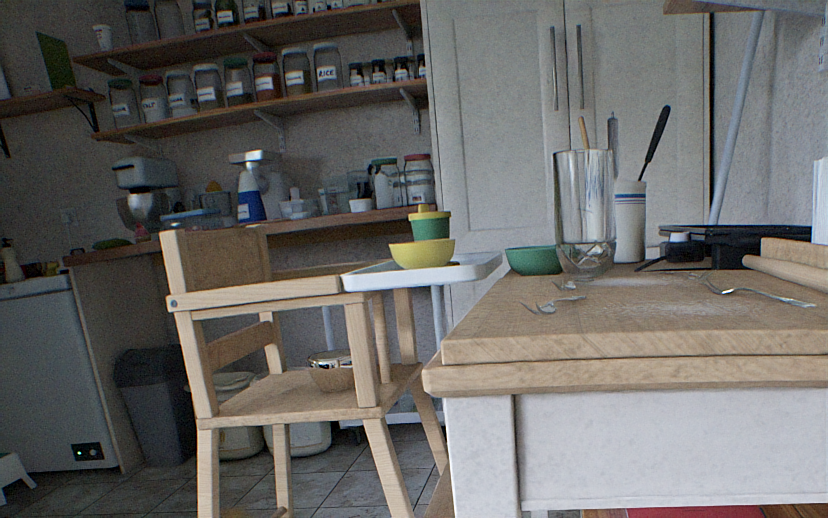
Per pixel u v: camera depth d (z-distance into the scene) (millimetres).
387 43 2363
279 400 1173
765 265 761
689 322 457
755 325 437
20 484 2642
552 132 1965
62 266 2846
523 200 2071
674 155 1965
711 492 489
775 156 1405
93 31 2403
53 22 2399
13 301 2351
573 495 500
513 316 528
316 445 2607
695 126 1915
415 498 2158
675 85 1873
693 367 431
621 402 466
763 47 1400
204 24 2222
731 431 467
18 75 2494
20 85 2510
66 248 2808
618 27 1816
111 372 2535
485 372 445
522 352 442
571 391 452
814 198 811
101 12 2371
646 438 476
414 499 2151
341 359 1152
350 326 1014
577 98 1913
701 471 483
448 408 471
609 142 1170
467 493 498
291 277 1340
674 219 2052
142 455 2759
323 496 2232
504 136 1988
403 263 1044
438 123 1980
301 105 2323
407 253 1025
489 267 1020
